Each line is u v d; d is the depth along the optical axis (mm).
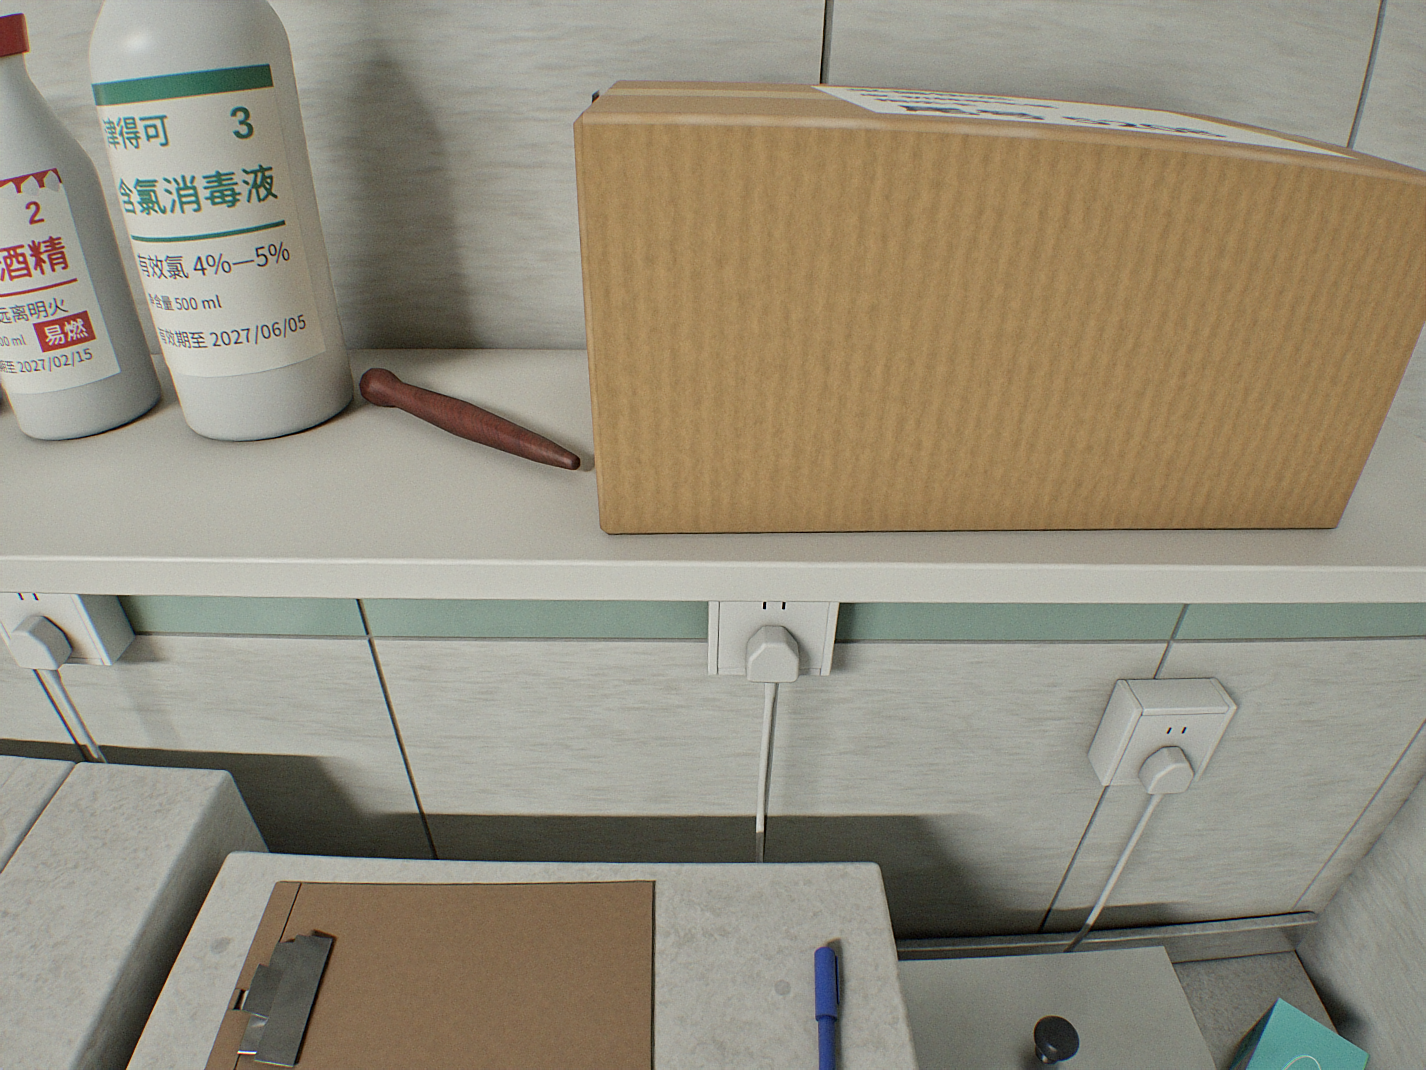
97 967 428
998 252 244
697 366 260
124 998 428
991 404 272
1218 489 296
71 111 380
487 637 588
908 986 631
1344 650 610
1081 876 766
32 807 520
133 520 299
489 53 379
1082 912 803
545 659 597
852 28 376
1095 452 285
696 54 382
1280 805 718
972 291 250
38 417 346
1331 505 303
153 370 386
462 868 527
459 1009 445
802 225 237
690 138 222
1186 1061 573
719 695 620
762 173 228
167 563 279
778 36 378
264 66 290
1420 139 397
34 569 279
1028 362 265
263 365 337
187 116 278
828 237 239
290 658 593
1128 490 294
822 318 253
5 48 279
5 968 418
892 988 466
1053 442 282
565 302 450
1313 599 298
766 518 293
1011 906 791
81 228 324
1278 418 280
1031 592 293
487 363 439
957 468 286
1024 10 371
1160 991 622
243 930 479
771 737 651
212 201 296
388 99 389
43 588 284
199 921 481
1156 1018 603
